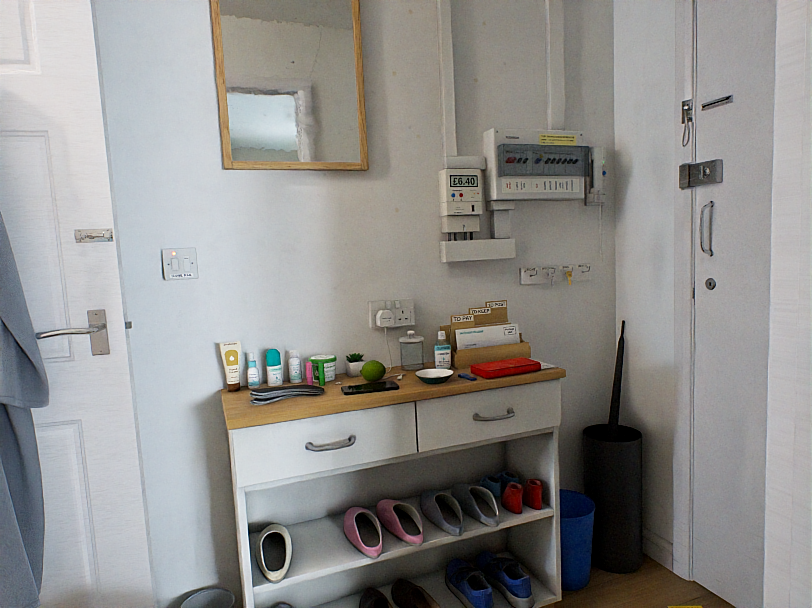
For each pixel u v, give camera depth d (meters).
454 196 1.717
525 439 1.769
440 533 1.543
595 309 2.035
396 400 1.394
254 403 1.364
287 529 1.607
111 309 1.297
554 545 1.665
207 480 1.572
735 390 1.629
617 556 1.892
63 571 1.329
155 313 1.486
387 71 1.668
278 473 1.309
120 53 1.406
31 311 1.261
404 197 1.722
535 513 1.631
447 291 1.804
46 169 1.249
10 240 1.238
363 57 1.638
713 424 1.711
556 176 1.836
